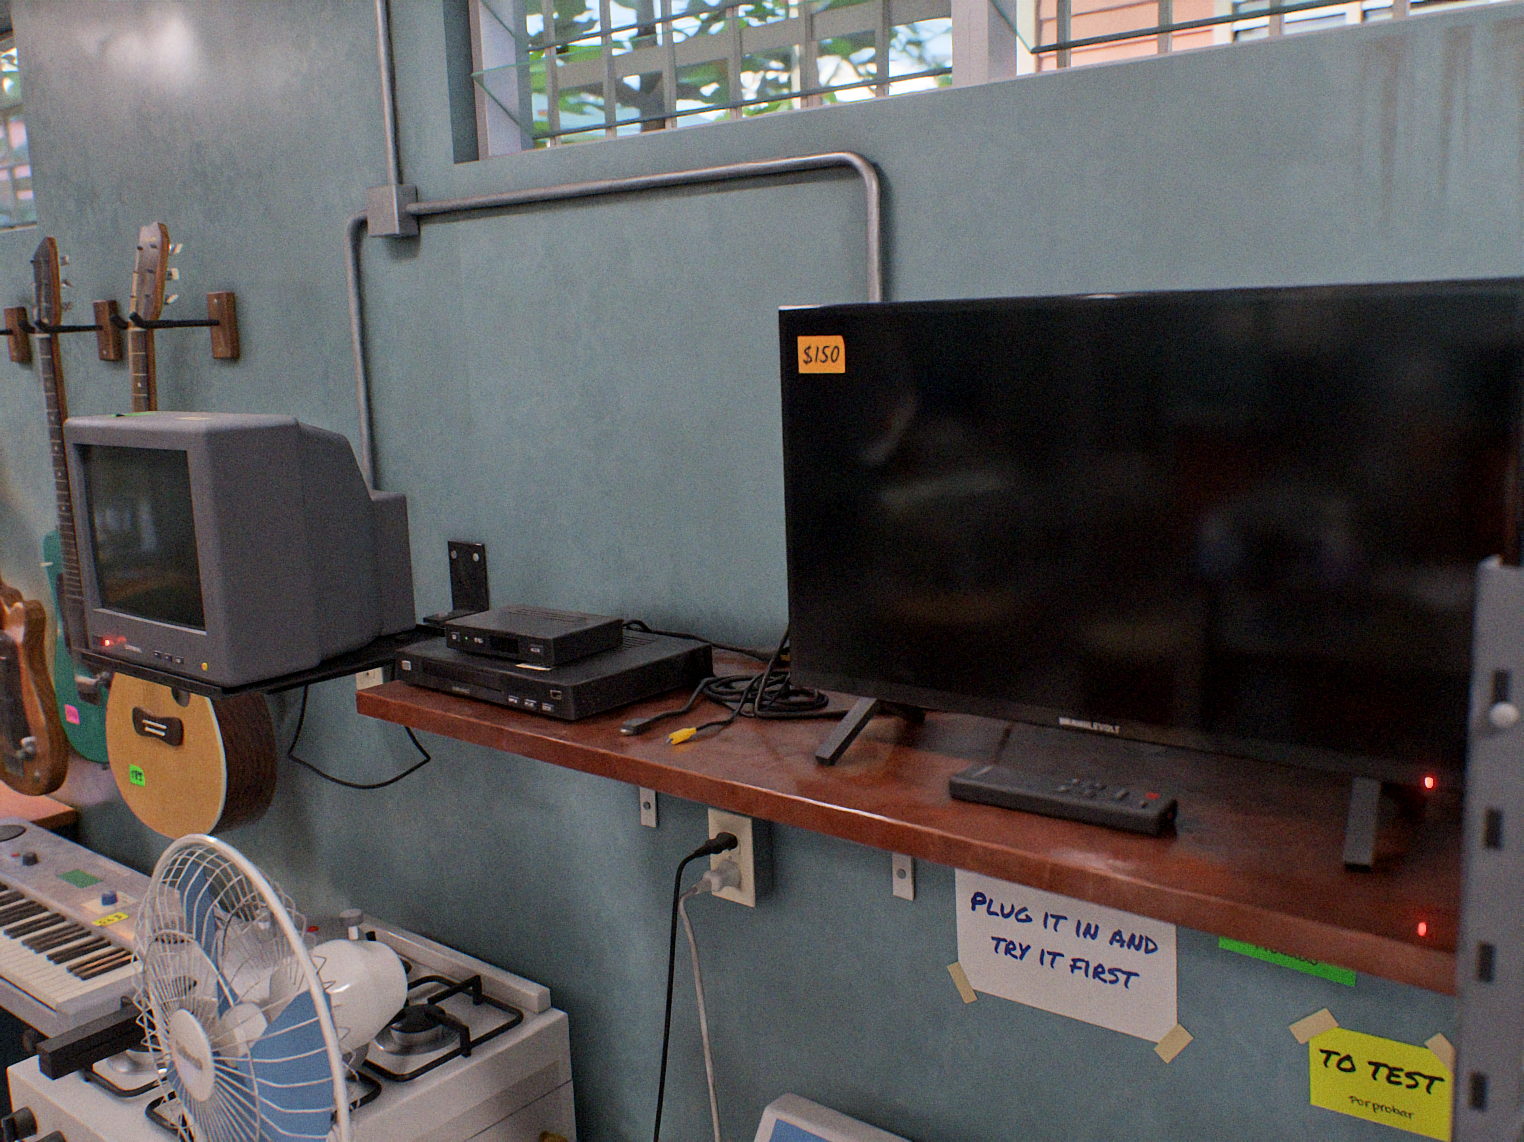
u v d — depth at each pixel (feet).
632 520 6.040
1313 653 3.440
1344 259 4.024
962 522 3.985
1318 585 3.406
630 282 5.832
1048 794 3.688
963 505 3.974
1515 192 3.723
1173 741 3.701
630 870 6.397
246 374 7.813
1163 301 3.530
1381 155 3.919
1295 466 3.395
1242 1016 4.585
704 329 5.612
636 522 6.026
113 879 8.377
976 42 4.820
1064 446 3.756
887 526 4.143
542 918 6.865
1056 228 4.577
